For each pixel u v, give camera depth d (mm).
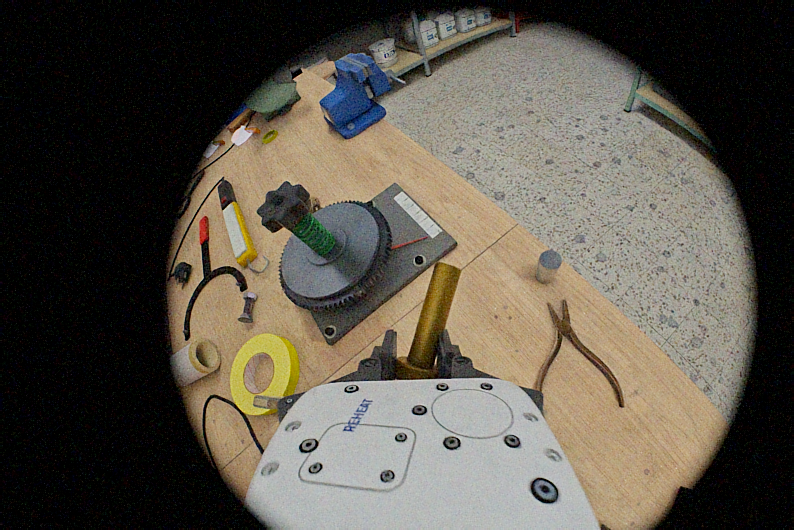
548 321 376
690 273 1243
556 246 1408
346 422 81
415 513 53
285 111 712
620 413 320
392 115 2054
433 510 54
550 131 1726
